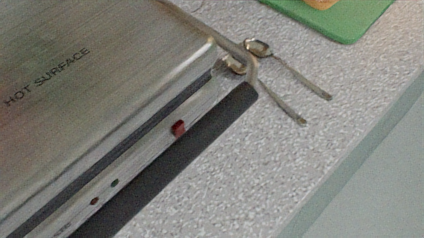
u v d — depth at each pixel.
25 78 0.364
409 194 1.385
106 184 0.381
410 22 0.569
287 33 0.559
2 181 0.304
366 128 0.468
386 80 0.507
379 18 0.575
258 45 0.539
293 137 0.458
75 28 0.403
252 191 0.420
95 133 0.333
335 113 0.478
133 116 0.353
